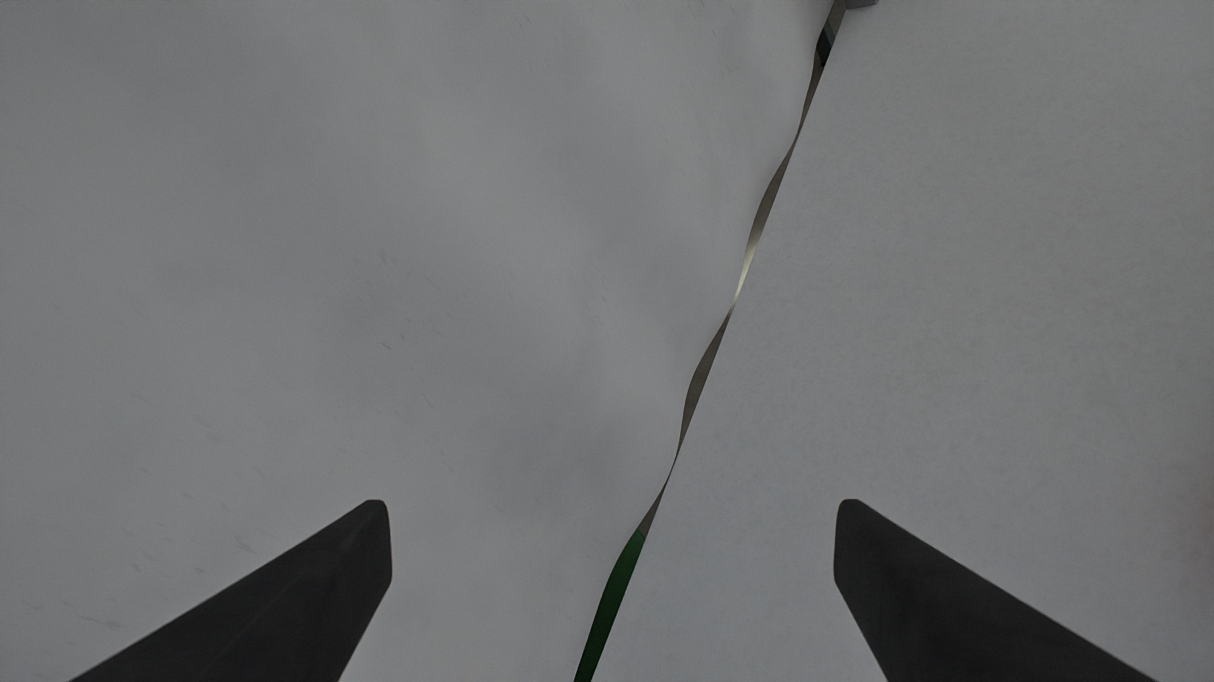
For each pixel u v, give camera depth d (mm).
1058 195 609
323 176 387
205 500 351
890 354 600
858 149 747
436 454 466
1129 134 610
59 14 300
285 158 373
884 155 725
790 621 518
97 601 312
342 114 390
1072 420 505
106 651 314
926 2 826
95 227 317
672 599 569
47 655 298
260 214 370
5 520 287
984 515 498
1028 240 599
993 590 89
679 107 645
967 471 519
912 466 540
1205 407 471
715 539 580
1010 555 477
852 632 495
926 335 594
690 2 651
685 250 647
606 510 590
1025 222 610
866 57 821
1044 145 644
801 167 770
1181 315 510
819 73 2015
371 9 410
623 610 583
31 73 297
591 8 544
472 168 466
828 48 1970
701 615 551
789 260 707
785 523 561
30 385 296
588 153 551
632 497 606
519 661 521
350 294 411
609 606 1051
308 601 89
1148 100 619
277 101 365
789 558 544
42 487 298
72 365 308
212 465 355
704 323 683
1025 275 583
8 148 292
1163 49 641
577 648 573
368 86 403
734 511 586
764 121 755
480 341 475
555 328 521
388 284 425
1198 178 560
